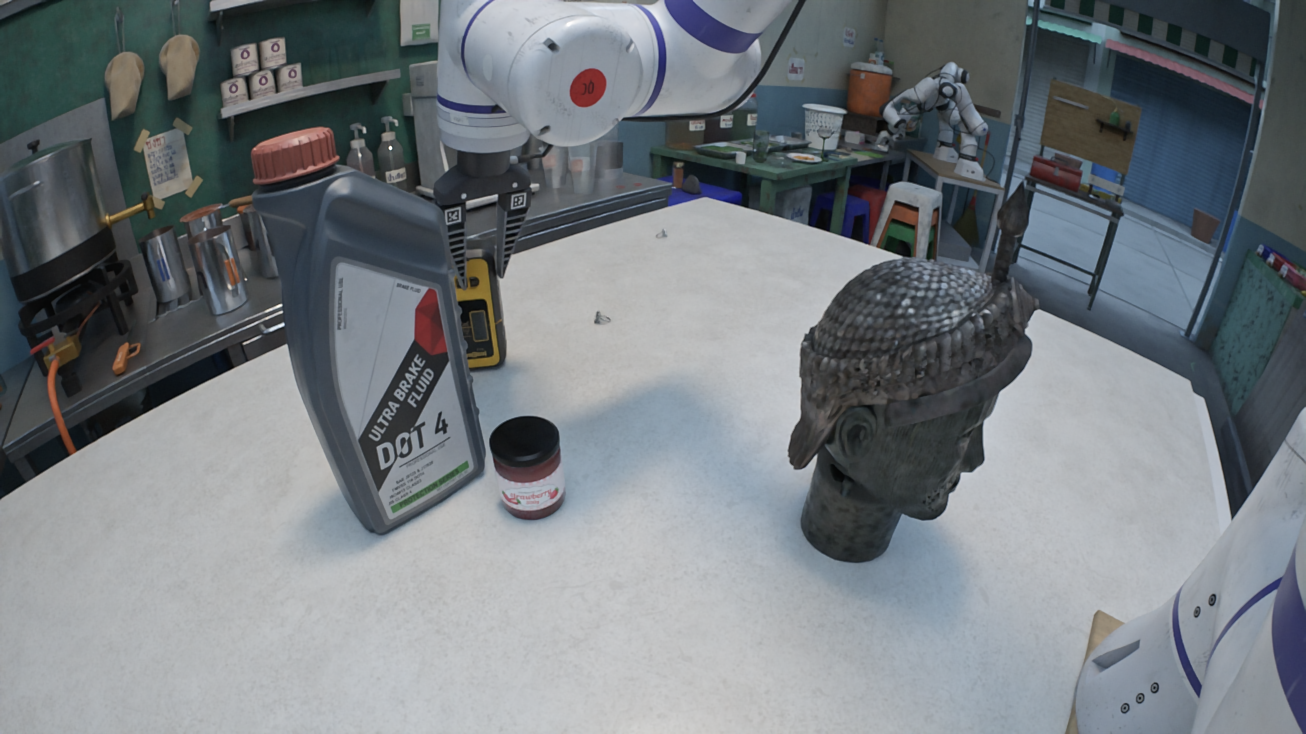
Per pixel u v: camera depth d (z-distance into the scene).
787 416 0.654
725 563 0.473
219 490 0.496
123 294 0.883
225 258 0.866
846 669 0.381
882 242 2.888
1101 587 0.419
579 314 0.858
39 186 0.553
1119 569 0.434
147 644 0.321
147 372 0.745
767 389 0.700
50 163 0.562
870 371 0.347
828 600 0.438
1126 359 0.823
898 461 0.379
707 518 0.517
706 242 1.154
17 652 0.247
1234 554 0.204
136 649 0.313
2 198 0.490
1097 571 0.437
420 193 1.549
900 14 3.645
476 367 0.709
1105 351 0.843
